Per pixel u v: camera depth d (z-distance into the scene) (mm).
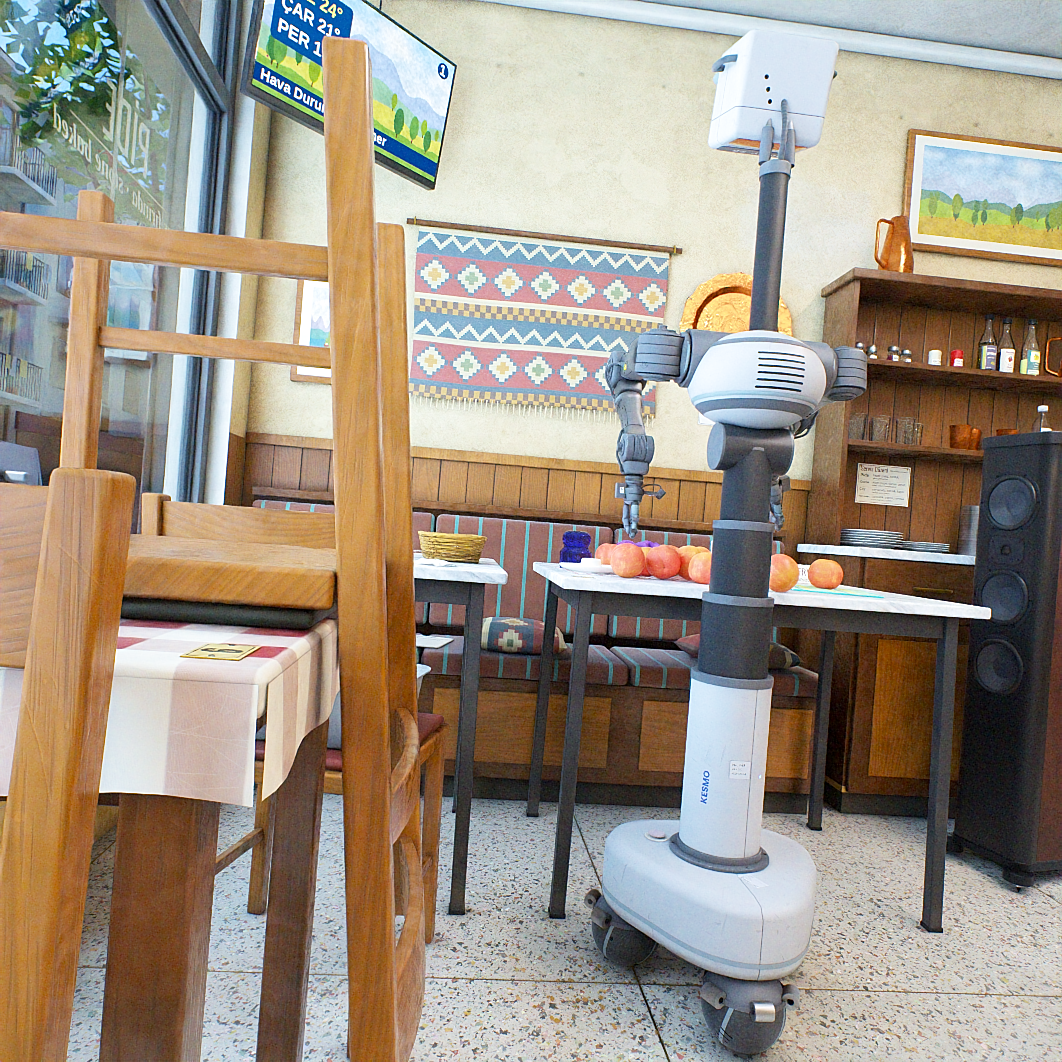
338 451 593
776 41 1414
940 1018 1442
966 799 2210
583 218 2873
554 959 1539
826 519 2786
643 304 2878
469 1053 1245
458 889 1684
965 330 2974
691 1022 1371
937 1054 1335
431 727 1484
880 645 2478
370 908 597
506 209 2850
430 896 1554
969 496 2979
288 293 2786
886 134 2969
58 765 360
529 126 2855
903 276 2701
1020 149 2987
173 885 480
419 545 2744
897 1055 1324
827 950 1657
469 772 1688
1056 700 2071
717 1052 1295
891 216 2972
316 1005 1336
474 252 2822
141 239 586
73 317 924
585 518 2815
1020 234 2989
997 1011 1479
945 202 2963
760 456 1438
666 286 2885
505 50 2846
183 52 2179
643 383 1698
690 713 1477
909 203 2952
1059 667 2071
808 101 1450
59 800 359
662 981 1491
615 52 2880
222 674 440
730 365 1380
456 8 2831
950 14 2778
